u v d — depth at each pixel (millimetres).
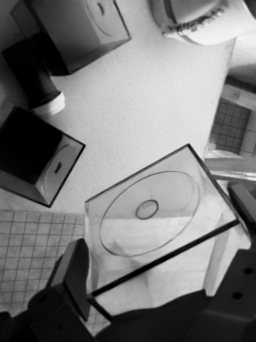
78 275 143
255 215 120
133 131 438
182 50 442
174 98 455
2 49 342
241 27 326
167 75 441
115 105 417
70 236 1336
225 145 1606
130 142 440
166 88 445
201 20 296
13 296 1286
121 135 431
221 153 868
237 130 1618
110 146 428
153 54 423
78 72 384
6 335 115
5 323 117
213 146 1571
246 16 296
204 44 384
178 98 458
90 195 432
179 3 343
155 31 417
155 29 416
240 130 1627
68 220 1314
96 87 399
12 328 119
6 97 355
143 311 98
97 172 428
